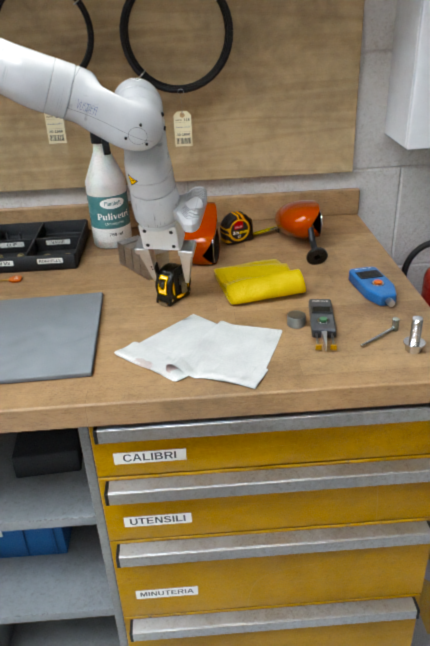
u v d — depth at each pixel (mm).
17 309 1056
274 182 1399
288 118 1314
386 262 1187
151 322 1017
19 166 1331
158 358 916
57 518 1031
